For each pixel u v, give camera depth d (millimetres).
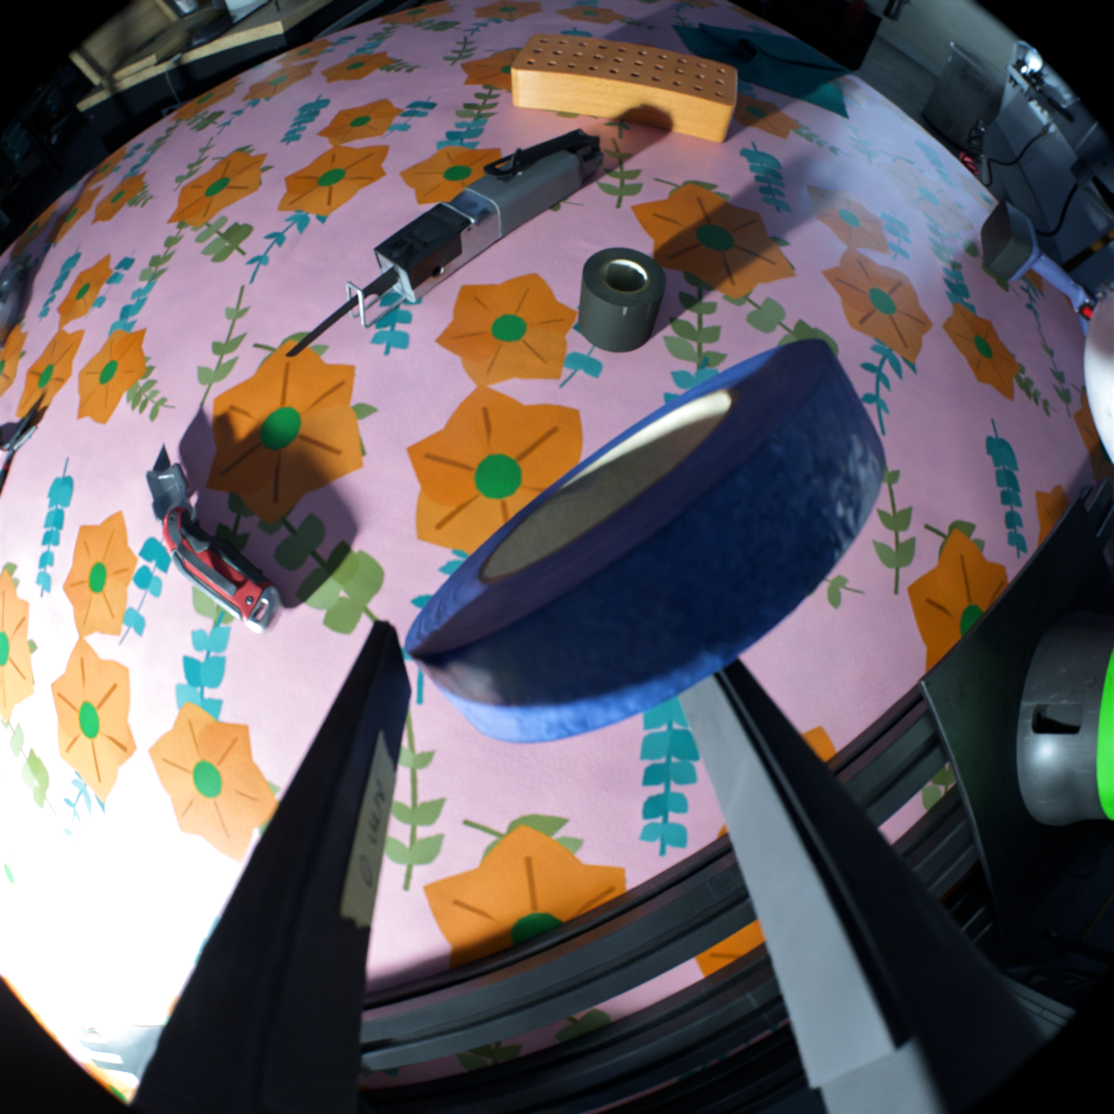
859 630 285
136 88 506
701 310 331
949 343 337
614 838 259
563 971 206
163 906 234
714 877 219
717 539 71
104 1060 148
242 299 332
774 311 333
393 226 346
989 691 232
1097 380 113
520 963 217
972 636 239
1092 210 697
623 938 211
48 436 308
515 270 335
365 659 90
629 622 75
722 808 78
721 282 337
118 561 286
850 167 387
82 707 262
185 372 318
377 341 321
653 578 72
